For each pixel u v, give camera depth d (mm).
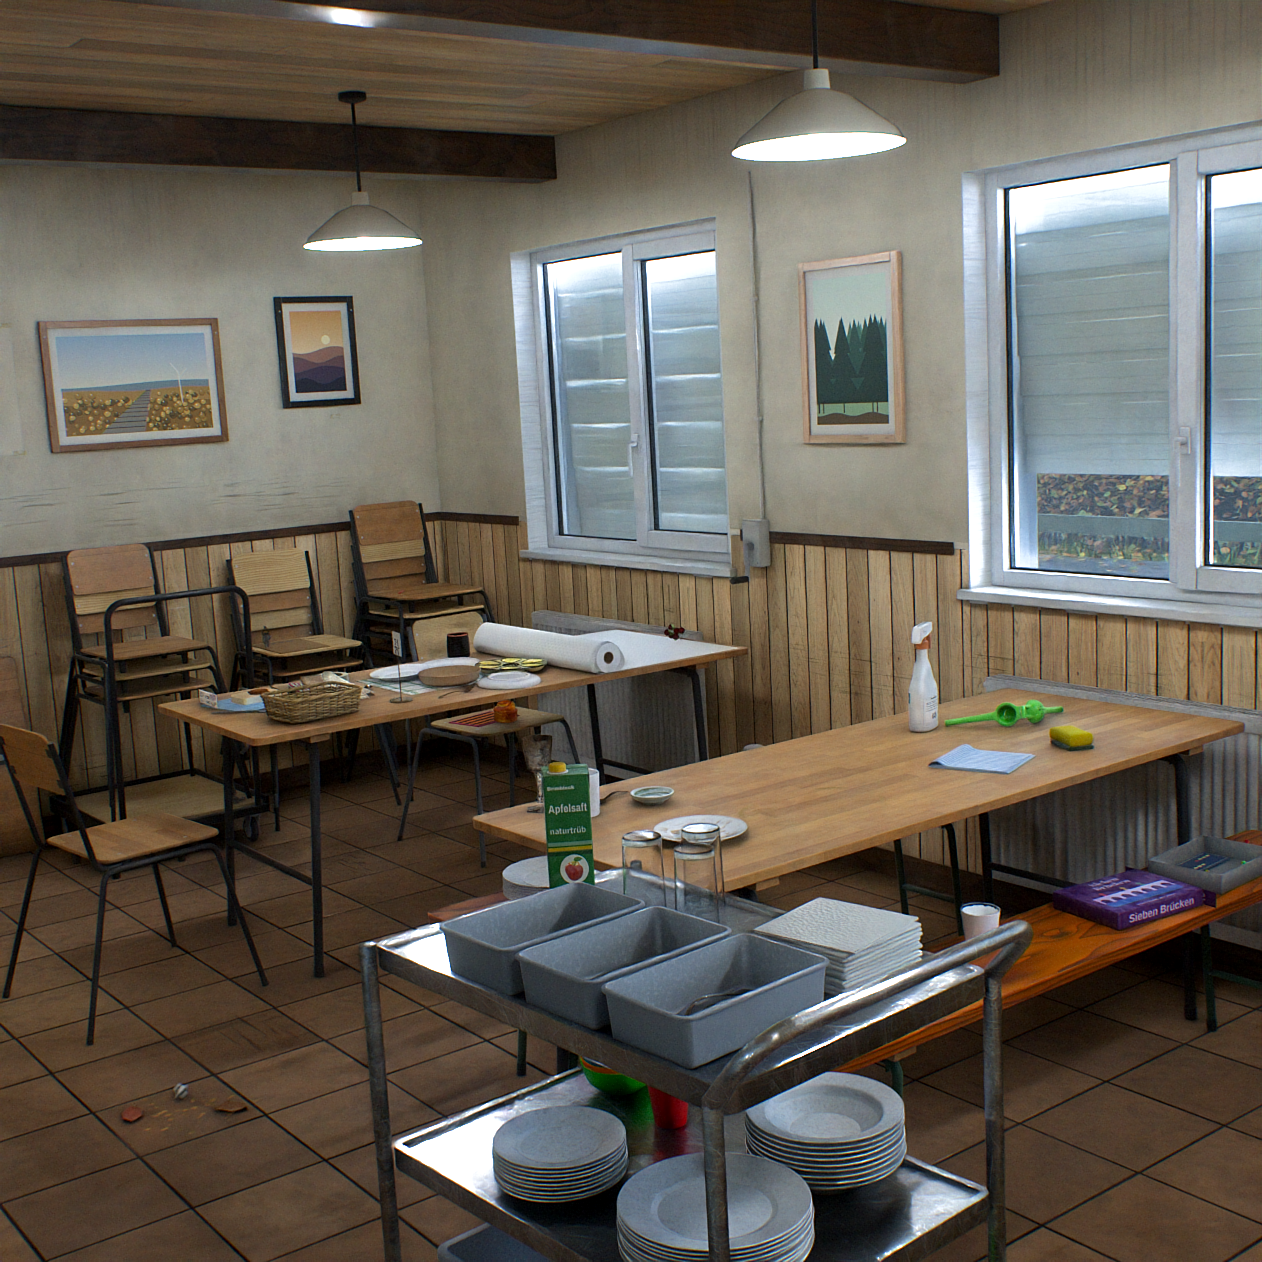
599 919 2233
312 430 6875
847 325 5095
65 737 6180
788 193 5242
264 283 6682
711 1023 1901
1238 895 3561
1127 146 4281
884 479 5079
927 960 1929
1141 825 4365
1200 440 4275
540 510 6775
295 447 6835
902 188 4853
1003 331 4767
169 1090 3953
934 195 4759
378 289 7000
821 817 3339
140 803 6162
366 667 6513
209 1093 3923
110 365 6315
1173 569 4397
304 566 6748
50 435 6202
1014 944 2097
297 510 6868
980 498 4848
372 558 6928
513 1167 2228
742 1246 1950
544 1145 2283
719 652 5409
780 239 5302
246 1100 3874
